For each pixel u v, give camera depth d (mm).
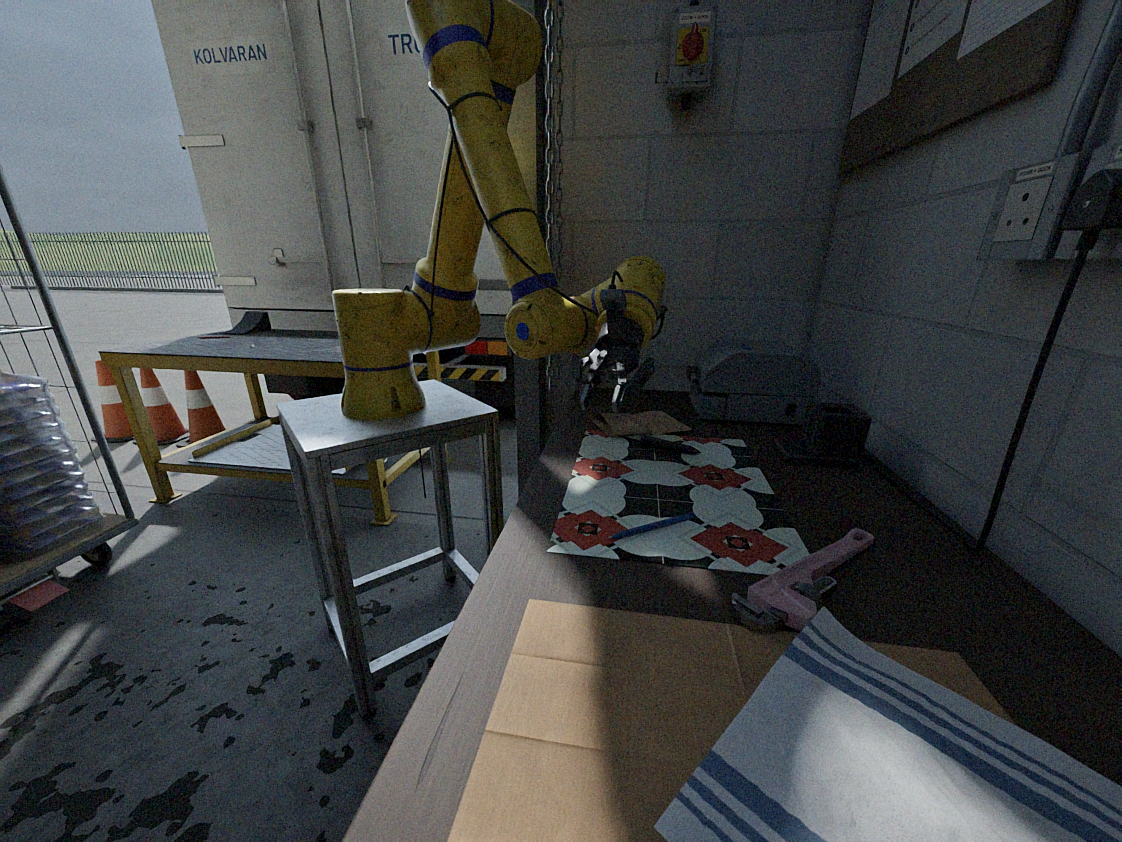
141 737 1085
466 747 343
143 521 1984
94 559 1679
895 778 305
